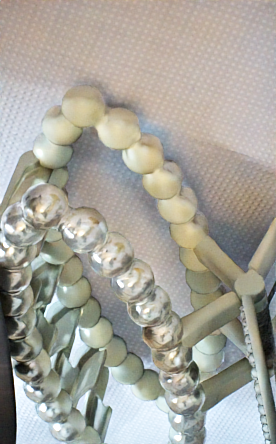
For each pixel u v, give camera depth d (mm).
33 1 196
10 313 208
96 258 192
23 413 291
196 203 217
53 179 217
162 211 217
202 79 207
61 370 247
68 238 189
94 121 204
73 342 255
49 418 233
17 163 212
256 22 196
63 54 204
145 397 265
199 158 221
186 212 216
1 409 190
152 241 240
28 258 197
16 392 284
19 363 223
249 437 292
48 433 297
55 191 187
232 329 232
